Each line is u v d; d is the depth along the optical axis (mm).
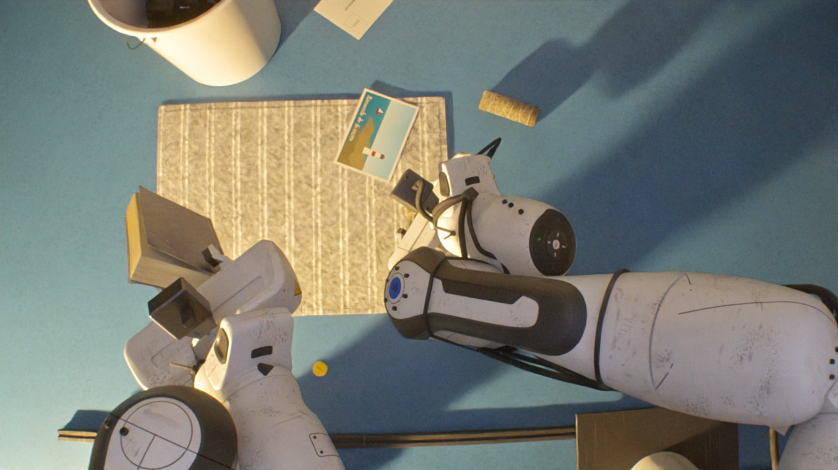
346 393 895
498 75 969
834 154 957
